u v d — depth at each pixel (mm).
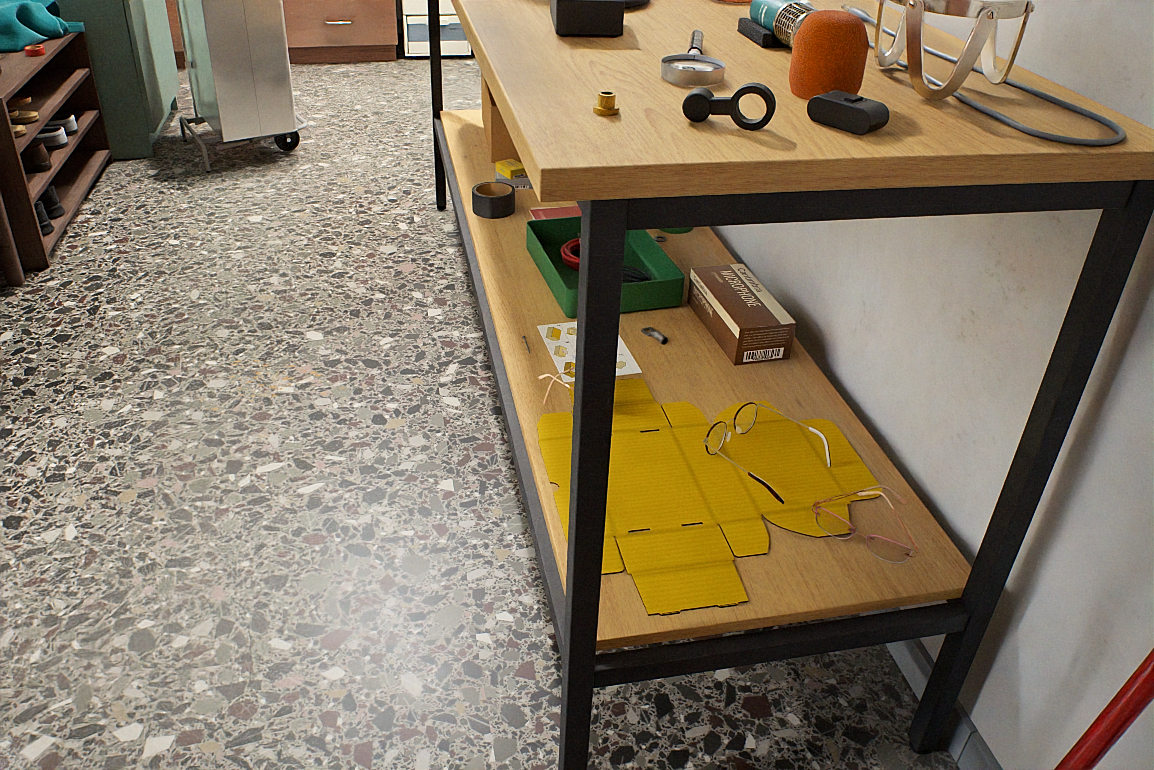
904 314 1310
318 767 1205
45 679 1300
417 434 1825
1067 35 943
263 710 1276
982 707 1191
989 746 1181
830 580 1111
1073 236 964
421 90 3783
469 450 1788
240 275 2364
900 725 1290
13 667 1314
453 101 3668
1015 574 1106
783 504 1221
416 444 1798
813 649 1067
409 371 2014
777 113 807
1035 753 1088
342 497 1660
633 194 697
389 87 3807
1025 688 1100
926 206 765
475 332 2162
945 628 1099
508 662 1365
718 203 725
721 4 1205
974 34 821
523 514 1640
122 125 2984
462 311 2243
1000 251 1087
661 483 1250
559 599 1096
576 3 995
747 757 1241
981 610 1089
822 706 1315
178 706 1274
